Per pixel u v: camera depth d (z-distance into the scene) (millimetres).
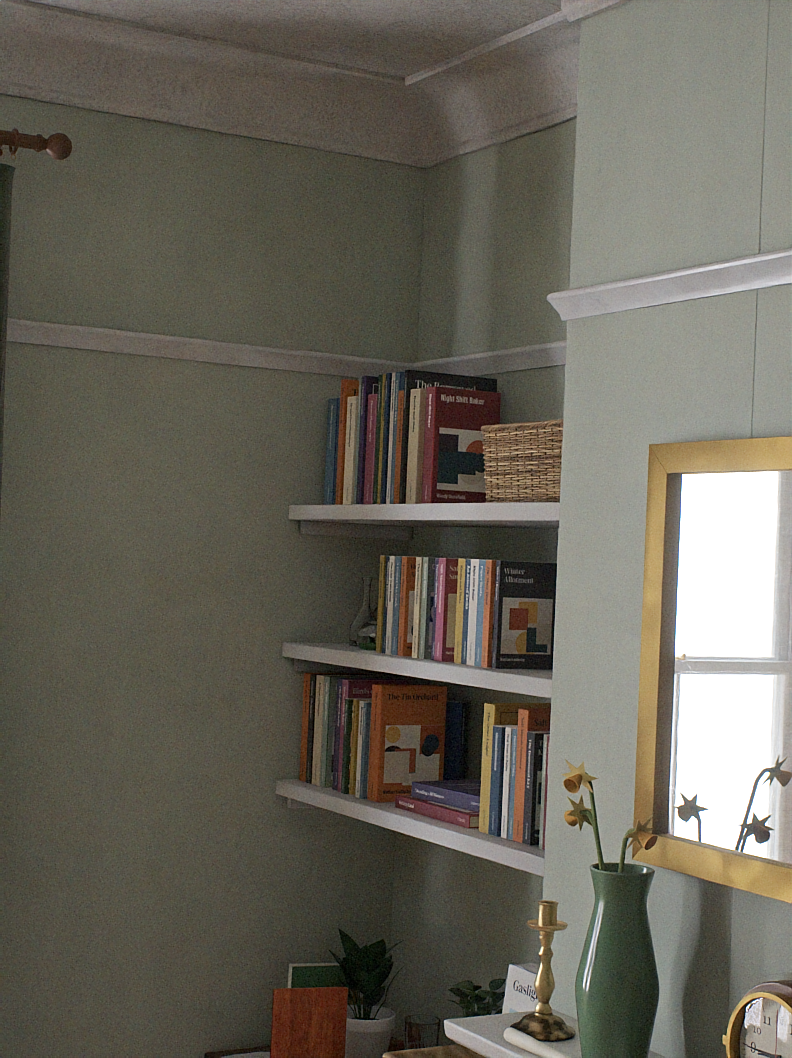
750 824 2430
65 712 3624
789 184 2454
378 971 3653
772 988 2229
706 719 2521
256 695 3839
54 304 3610
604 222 2826
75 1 3415
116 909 3681
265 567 3849
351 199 3952
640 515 2707
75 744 3635
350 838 3955
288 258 3874
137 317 3700
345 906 3950
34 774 3592
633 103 2776
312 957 3909
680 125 2670
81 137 3638
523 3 3303
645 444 2705
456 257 3910
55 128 3610
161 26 3552
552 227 3590
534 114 3627
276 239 3860
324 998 3548
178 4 3404
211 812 3787
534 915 3522
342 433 3807
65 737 3625
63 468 3621
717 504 2524
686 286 2617
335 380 3933
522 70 3606
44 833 3603
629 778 2697
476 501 3527
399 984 3964
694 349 2615
